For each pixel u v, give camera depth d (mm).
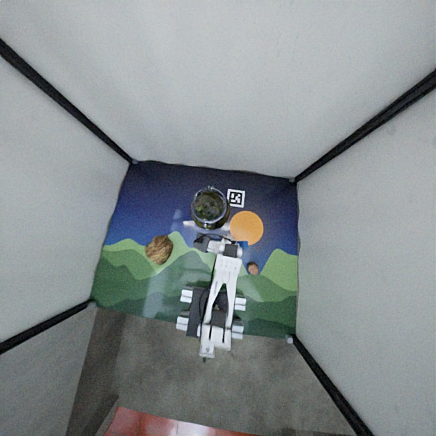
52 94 268
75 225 383
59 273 348
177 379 921
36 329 286
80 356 651
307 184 484
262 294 447
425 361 152
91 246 445
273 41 174
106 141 428
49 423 513
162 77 236
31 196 276
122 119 360
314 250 409
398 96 209
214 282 233
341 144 320
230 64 205
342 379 248
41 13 165
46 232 308
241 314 432
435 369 143
